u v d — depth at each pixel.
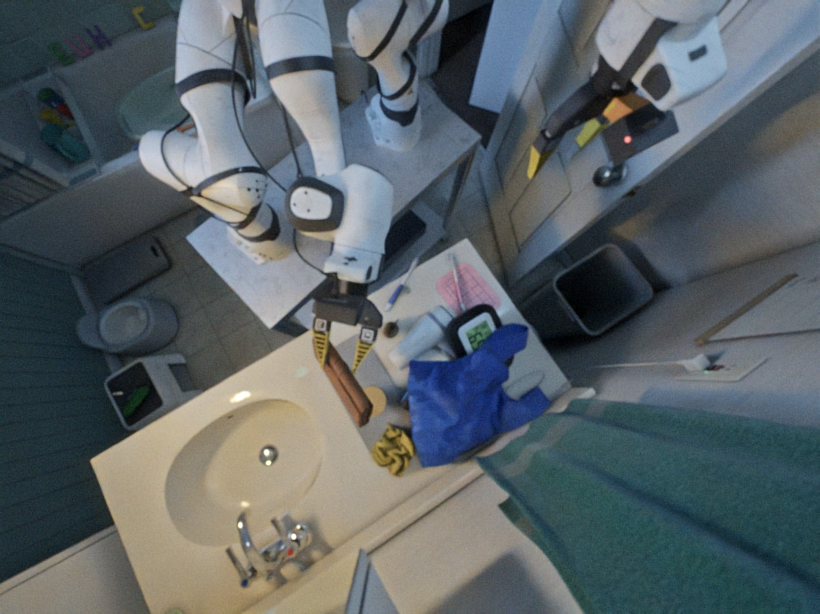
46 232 1.453
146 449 0.772
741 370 0.487
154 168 0.585
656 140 0.336
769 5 0.486
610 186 0.870
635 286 1.227
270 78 0.454
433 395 0.725
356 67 1.693
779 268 0.786
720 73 0.281
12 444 1.035
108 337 1.510
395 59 0.721
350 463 0.769
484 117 1.959
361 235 0.466
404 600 0.458
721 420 0.289
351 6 1.540
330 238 0.538
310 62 0.437
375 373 0.809
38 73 1.458
